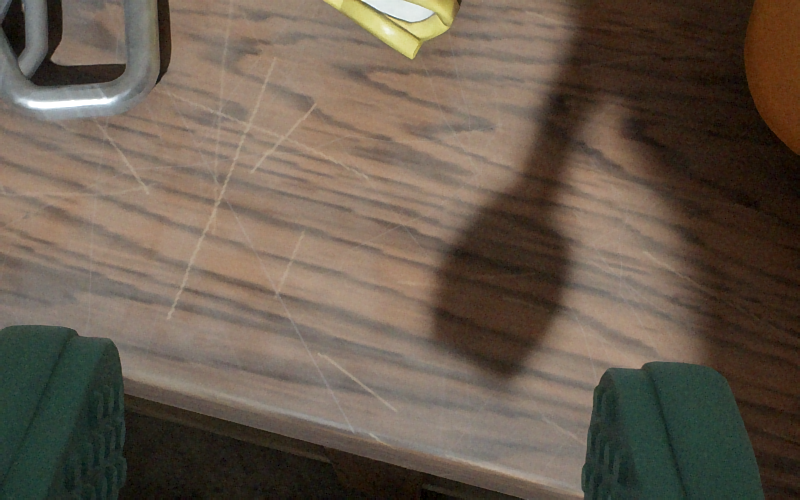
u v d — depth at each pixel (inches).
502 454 13.83
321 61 14.92
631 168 14.59
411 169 14.60
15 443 4.09
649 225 14.43
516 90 14.82
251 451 47.49
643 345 14.11
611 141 14.67
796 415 13.91
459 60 14.91
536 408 13.95
